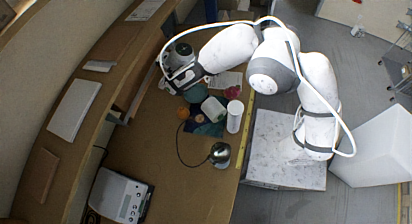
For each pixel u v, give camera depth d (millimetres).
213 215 703
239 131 886
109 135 907
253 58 365
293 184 734
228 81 1036
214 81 1042
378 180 1006
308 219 1347
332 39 2468
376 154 909
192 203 733
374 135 1066
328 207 1373
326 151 435
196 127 907
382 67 2160
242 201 1493
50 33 433
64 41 504
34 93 428
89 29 607
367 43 2439
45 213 321
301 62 348
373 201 1313
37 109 450
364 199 1343
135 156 851
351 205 1341
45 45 429
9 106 338
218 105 853
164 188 770
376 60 2235
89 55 604
